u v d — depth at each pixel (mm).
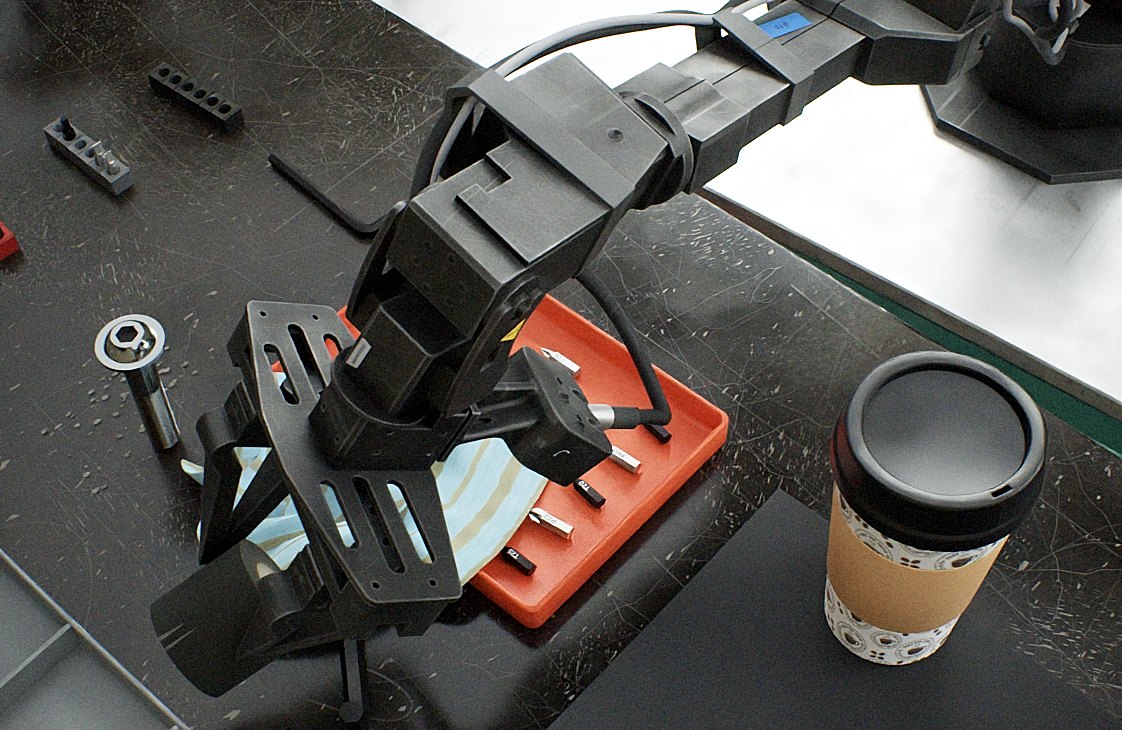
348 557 581
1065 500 810
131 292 894
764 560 785
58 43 1022
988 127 1039
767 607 770
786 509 803
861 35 701
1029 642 761
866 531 661
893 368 665
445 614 773
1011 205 1009
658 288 894
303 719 739
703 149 621
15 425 839
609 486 813
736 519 805
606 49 1096
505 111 579
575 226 565
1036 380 951
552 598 757
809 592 774
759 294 892
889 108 1062
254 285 897
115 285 897
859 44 699
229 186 943
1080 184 1021
